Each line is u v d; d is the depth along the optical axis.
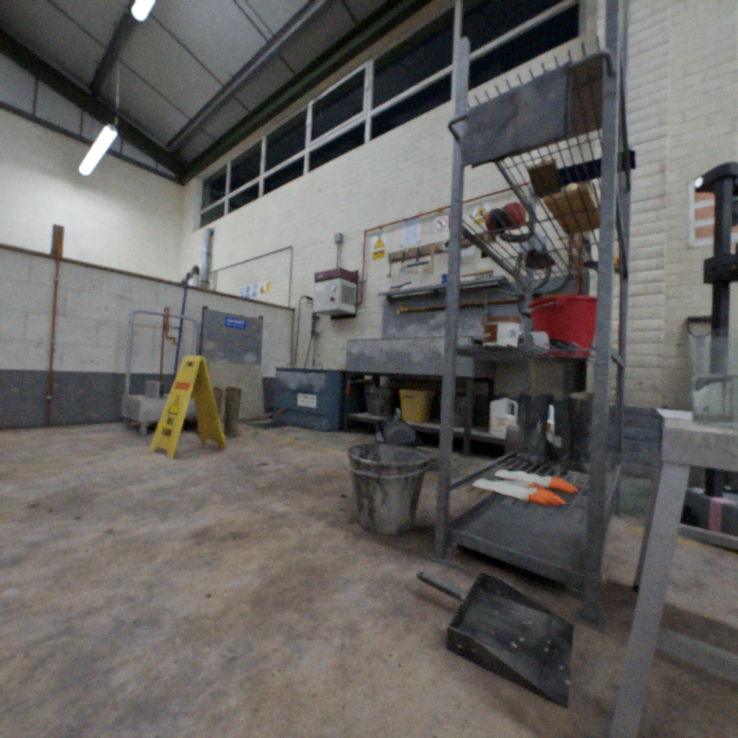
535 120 0.819
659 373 2.018
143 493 1.421
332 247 4.122
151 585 0.833
